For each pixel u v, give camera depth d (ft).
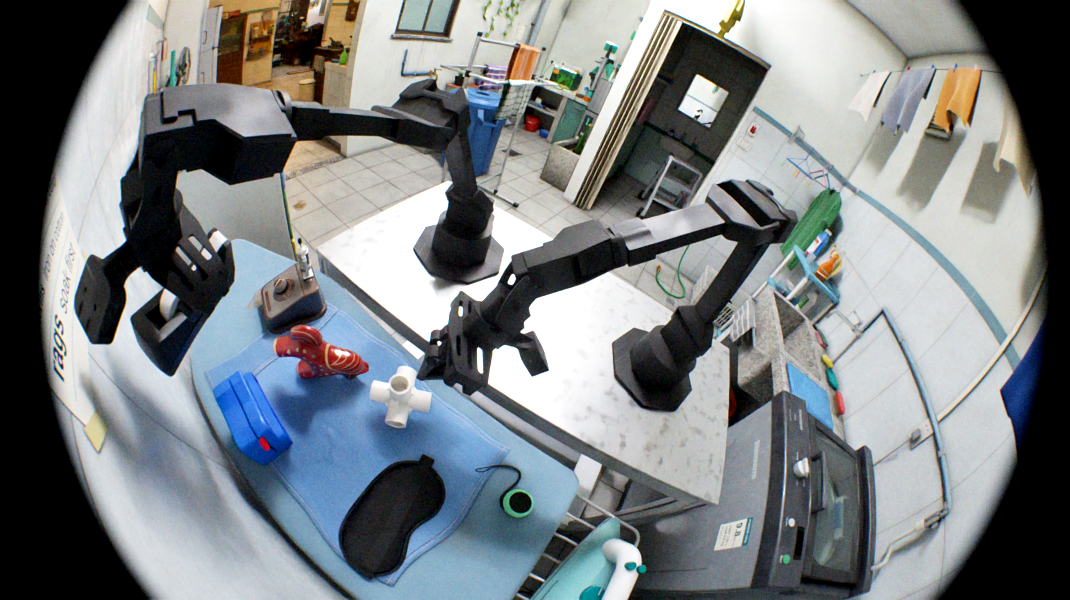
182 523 0.206
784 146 5.979
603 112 7.983
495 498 1.295
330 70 6.544
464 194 1.879
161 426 0.406
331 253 1.887
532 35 10.594
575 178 9.459
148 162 0.180
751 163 6.687
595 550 1.131
